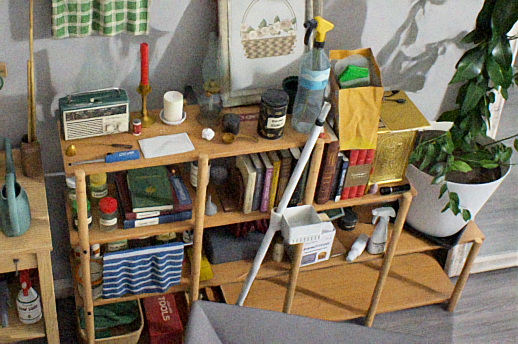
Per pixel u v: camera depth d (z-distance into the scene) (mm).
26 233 2226
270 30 2334
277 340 2051
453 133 2485
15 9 2173
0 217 2190
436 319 2951
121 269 2344
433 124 2803
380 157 2454
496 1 2104
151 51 2373
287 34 2351
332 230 2561
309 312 2893
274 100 2173
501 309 2999
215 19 2354
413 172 2567
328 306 2918
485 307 3006
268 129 2216
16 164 2479
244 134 2260
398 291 2988
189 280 2564
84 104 2160
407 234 2767
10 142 2328
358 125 2272
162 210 2310
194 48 2404
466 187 2473
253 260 2645
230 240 2590
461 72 2305
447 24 2587
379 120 2444
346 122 2267
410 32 2571
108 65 2369
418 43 2611
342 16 2462
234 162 2765
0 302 2504
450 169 2569
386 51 2600
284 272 2613
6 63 2278
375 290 2779
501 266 3157
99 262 2496
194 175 2437
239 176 2368
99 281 2435
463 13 2573
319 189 2407
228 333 2074
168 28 2334
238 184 2373
